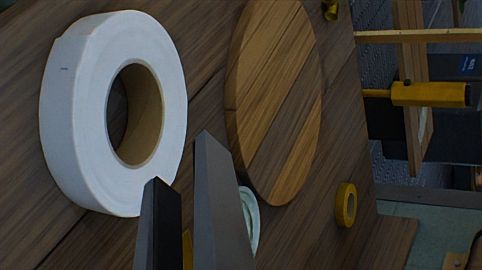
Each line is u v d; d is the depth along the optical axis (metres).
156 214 0.178
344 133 1.066
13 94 0.464
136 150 0.556
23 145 0.474
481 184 4.979
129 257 0.592
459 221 1.186
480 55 3.789
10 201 0.463
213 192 0.162
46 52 0.493
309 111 0.893
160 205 0.182
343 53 1.054
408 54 2.816
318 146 0.971
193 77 0.676
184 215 0.669
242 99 0.731
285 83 0.825
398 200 1.303
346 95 1.070
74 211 0.526
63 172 0.484
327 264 1.021
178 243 0.181
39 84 0.487
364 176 1.165
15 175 0.467
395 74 3.940
